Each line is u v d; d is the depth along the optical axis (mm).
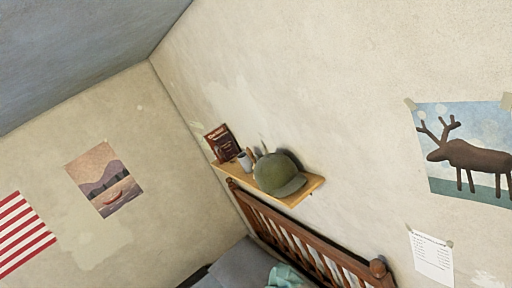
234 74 1207
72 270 2271
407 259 914
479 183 542
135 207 2506
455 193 604
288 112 1019
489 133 473
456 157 560
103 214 2367
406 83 567
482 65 424
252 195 2135
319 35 690
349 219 1097
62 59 919
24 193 2045
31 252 2094
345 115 779
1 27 440
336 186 1037
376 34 561
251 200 1997
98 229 2360
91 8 629
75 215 2257
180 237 2747
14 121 1582
